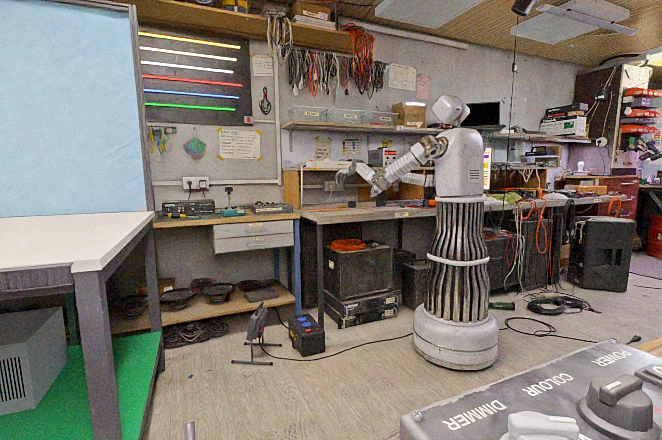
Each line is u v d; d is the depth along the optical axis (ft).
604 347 0.790
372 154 9.079
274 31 7.121
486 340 5.649
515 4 6.836
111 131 5.247
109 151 5.276
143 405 3.890
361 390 5.300
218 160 8.032
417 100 10.172
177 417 4.749
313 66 8.591
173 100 7.435
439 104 5.840
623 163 12.375
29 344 3.814
